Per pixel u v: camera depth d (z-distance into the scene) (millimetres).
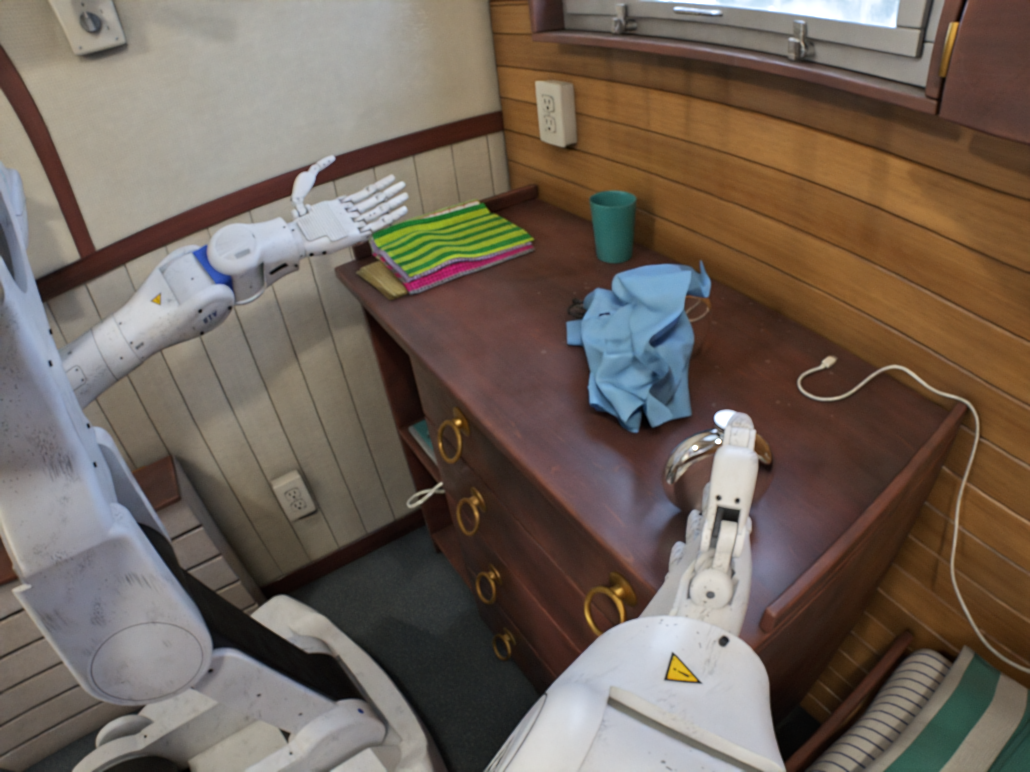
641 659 187
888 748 532
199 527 1092
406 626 1400
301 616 1016
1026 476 532
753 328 779
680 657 190
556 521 648
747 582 249
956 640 684
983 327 529
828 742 701
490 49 1115
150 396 1058
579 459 623
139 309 658
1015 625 596
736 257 837
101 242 874
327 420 1329
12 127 709
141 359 676
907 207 562
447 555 1465
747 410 653
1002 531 577
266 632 766
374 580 1519
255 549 1376
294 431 1293
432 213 1108
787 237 740
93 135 783
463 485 929
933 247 552
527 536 759
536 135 1134
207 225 976
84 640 441
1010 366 513
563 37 837
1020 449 530
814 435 608
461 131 1170
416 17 1000
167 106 836
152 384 1050
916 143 517
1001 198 460
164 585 486
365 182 1120
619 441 638
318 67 954
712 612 228
